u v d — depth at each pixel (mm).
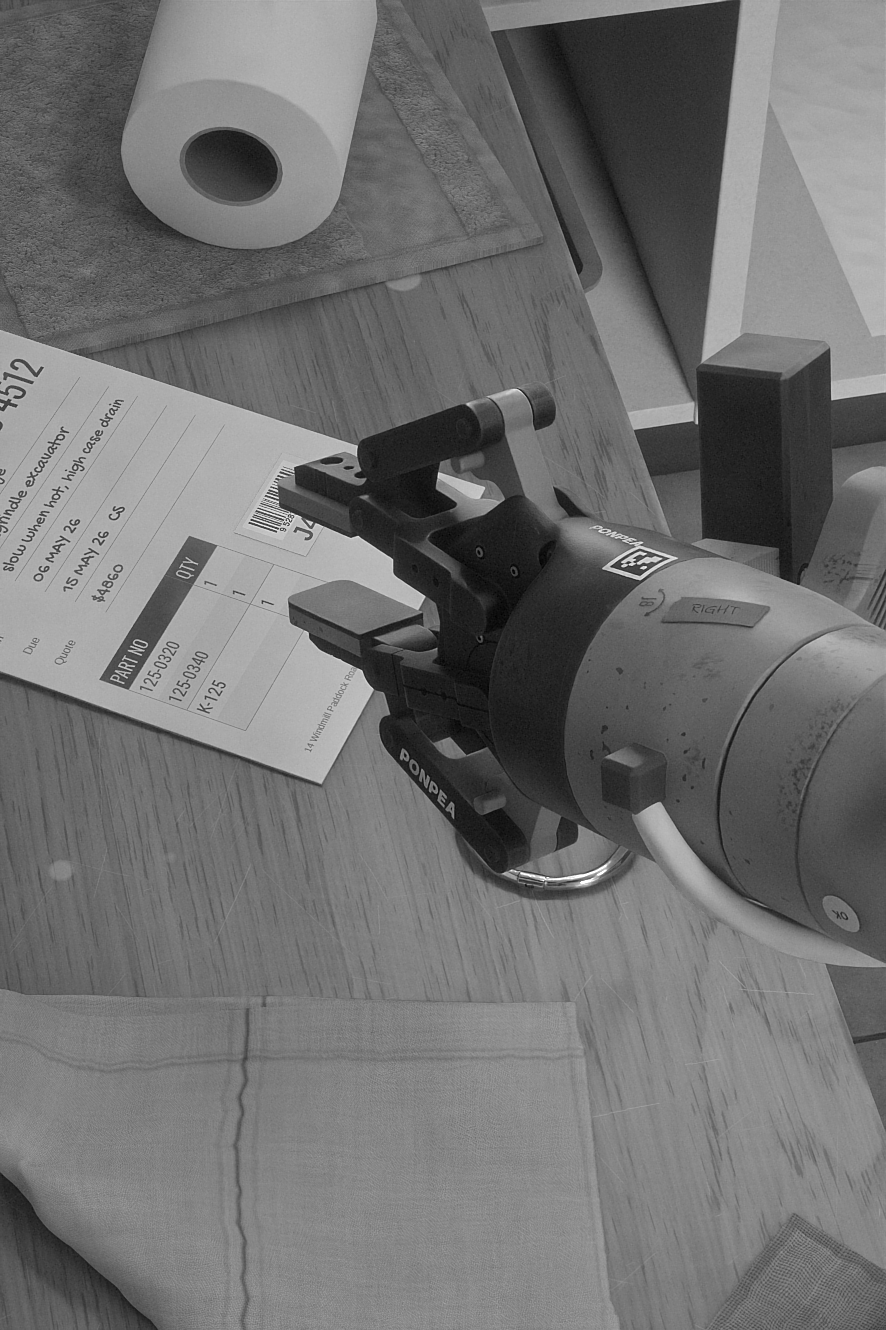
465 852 1141
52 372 1282
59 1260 1034
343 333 1307
